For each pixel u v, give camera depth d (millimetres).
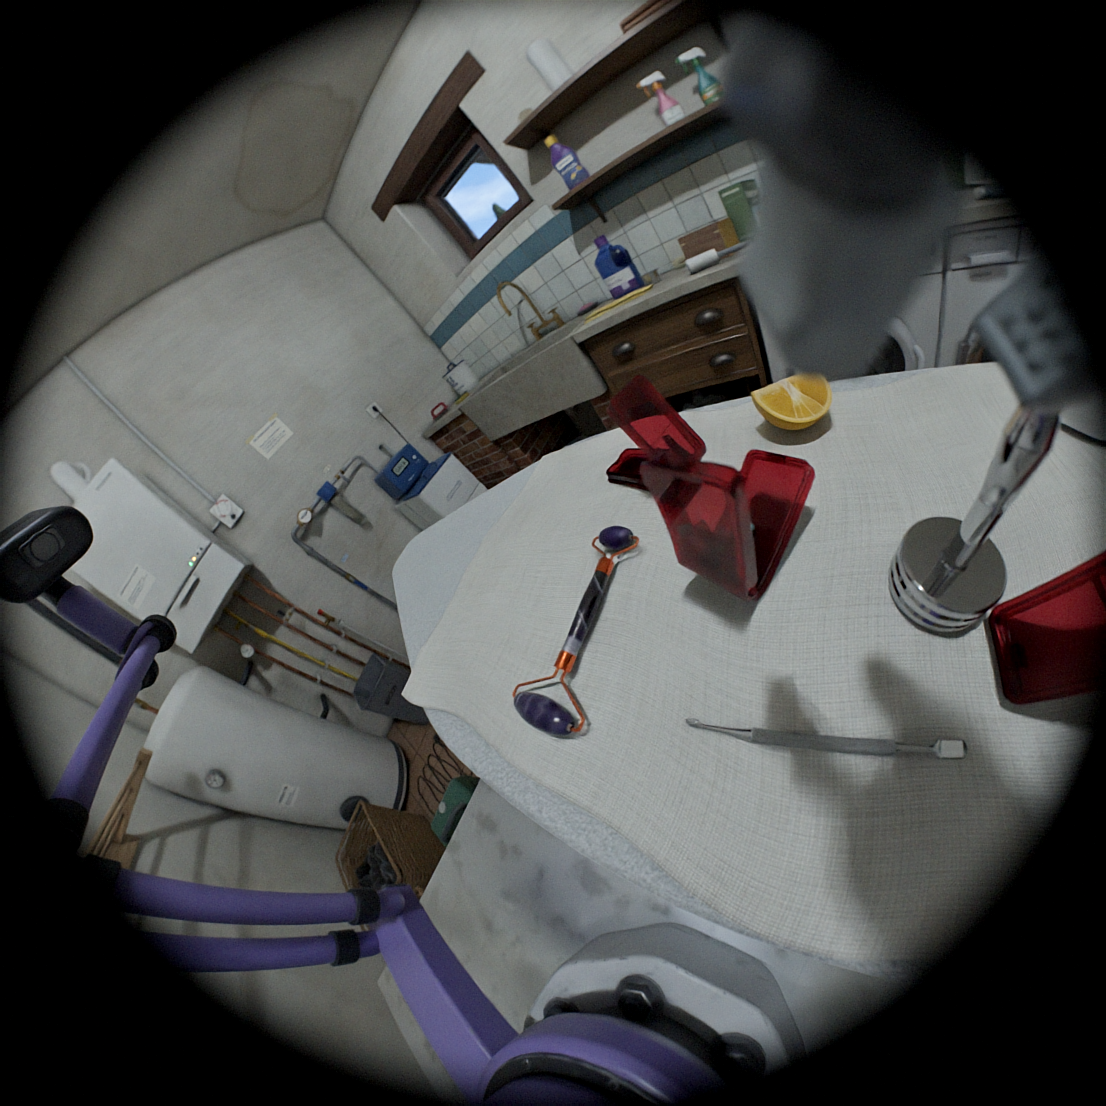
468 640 249
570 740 144
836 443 148
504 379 1227
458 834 196
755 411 212
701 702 120
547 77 368
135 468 597
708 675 126
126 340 448
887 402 132
